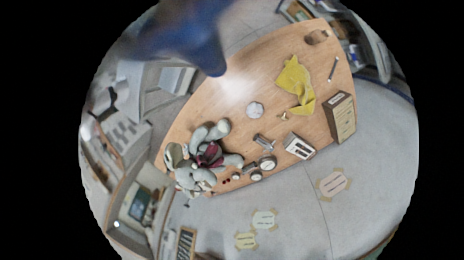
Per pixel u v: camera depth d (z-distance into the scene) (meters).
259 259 0.230
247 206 0.478
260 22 0.495
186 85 0.765
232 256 0.286
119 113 0.583
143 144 1.172
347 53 0.278
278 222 0.326
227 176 0.522
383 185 0.108
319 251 0.146
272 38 0.164
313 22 0.095
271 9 0.343
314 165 0.395
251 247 0.292
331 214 0.218
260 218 0.385
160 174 2.149
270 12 0.380
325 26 0.090
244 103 0.291
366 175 0.191
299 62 0.203
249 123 0.333
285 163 0.461
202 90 0.258
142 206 2.643
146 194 3.233
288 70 0.206
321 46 0.152
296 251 0.194
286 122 0.330
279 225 0.314
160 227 0.889
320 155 0.402
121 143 0.590
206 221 0.563
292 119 0.322
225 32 0.575
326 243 0.153
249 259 0.246
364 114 0.297
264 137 0.369
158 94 0.924
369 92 0.291
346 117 0.238
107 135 0.370
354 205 0.173
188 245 0.441
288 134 0.360
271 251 0.241
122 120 0.639
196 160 0.277
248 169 0.437
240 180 0.546
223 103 0.289
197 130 0.281
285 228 0.290
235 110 0.304
